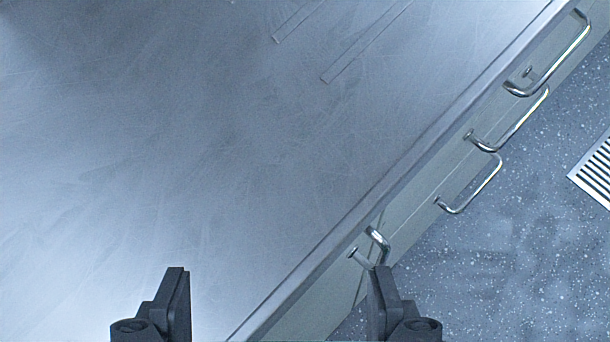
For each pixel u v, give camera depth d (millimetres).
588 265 1532
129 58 676
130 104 662
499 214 1567
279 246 621
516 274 1527
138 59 676
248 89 666
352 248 873
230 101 663
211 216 629
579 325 1493
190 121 657
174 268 272
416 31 684
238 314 603
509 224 1560
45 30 686
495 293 1515
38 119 658
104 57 677
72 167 644
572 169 1593
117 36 684
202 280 612
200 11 691
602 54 1683
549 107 1643
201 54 677
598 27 1347
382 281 260
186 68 673
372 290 259
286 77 670
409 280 1524
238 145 649
